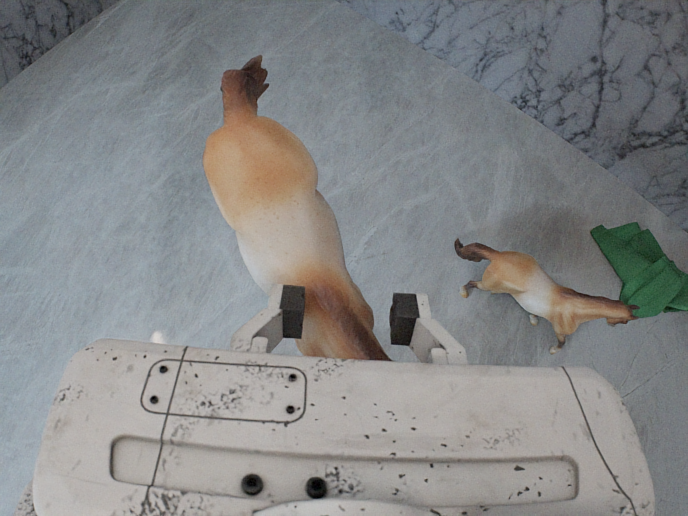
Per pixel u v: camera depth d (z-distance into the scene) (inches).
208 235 26.09
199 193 27.15
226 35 32.65
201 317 24.17
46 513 4.23
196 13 33.61
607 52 23.51
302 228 8.39
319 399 5.82
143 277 24.86
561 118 29.27
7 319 23.31
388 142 29.32
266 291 9.09
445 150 29.33
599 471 5.09
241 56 31.80
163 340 23.55
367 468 5.23
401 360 23.84
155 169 27.68
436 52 32.40
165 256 25.44
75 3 30.97
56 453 4.77
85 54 31.56
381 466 5.26
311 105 30.22
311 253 8.46
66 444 4.88
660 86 22.59
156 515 4.41
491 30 27.89
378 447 5.35
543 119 30.40
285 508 4.36
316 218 8.57
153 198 26.86
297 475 5.09
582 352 24.42
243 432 5.36
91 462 4.78
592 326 25.06
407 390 6.03
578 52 24.85
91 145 28.21
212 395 5.72
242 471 5.06
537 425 5.69
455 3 28.10
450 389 6.08
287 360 6.30
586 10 22.52
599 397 6.02
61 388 5.51
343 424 5.57
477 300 25.37
